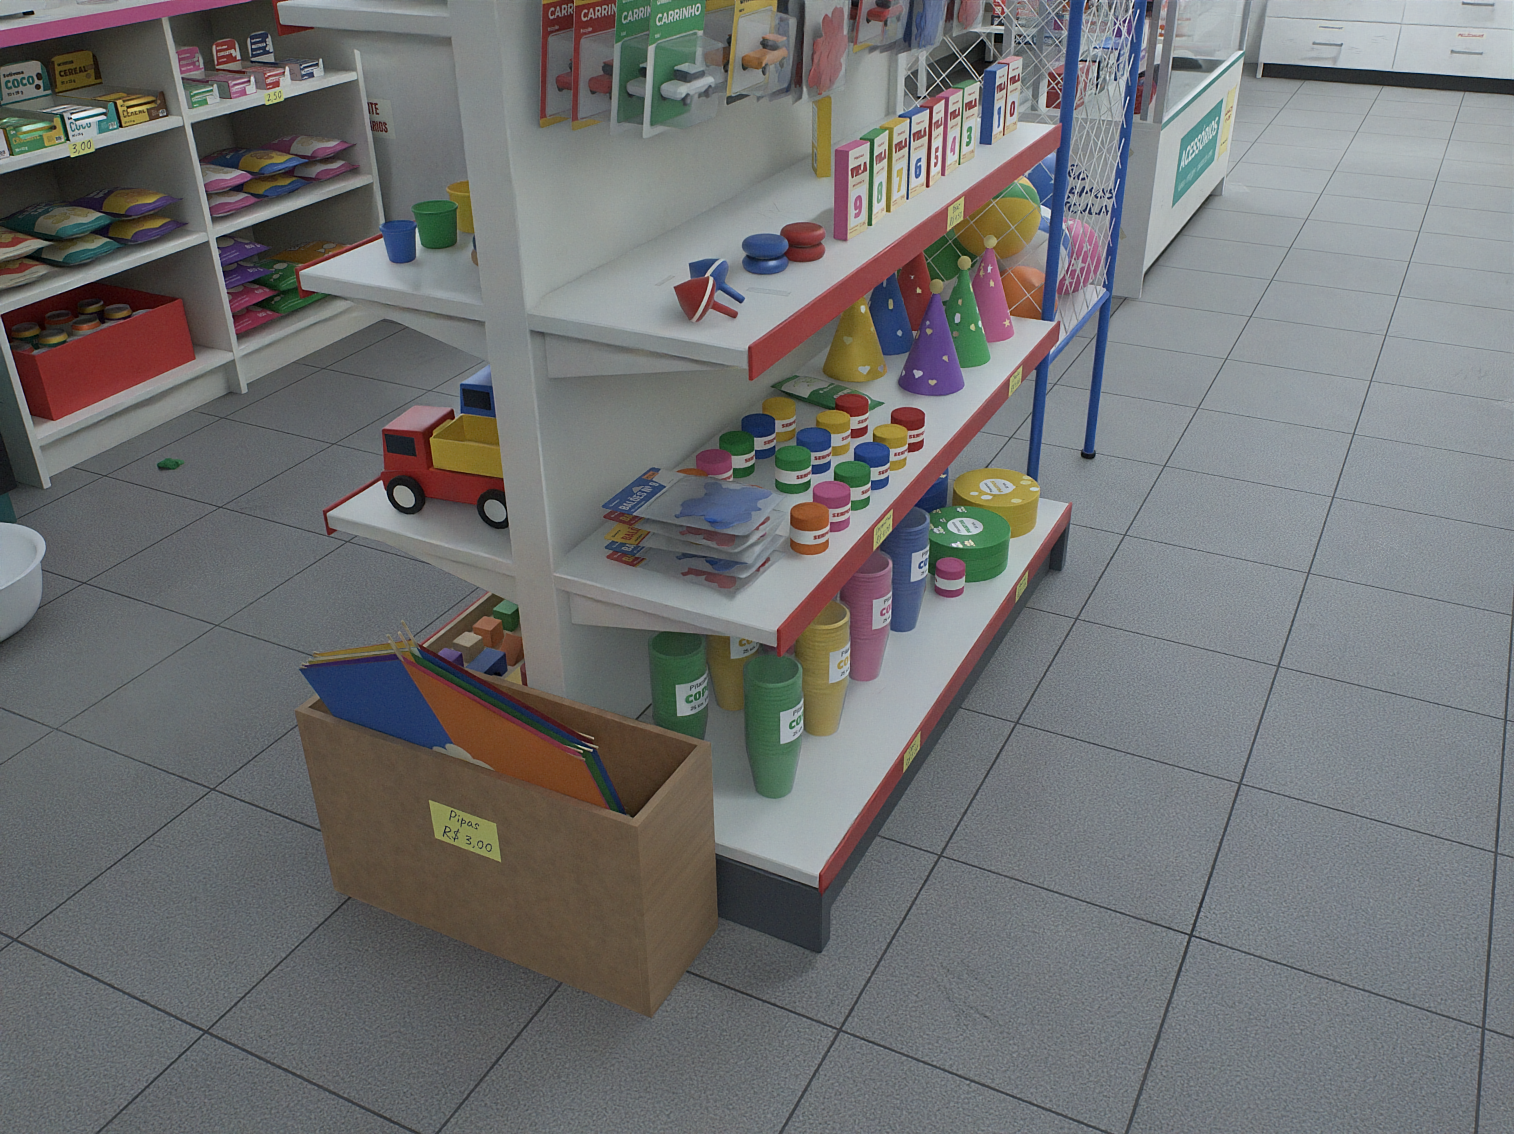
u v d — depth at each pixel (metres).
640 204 1.693
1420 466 2.941
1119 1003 1.681
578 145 1.549
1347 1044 1.623
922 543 2.088
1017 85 2.176
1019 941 1.772
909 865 1.898
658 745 1.681
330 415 3.264
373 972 1.743
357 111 3.553
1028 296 2.460
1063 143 2.280
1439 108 5.929
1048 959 1.745
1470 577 2.541
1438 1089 1.566
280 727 2.196
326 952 1.774
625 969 1.651
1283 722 2.167
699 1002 1.693
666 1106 1.562
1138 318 3.749
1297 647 2.349
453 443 1.745
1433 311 3.761
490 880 1.696
